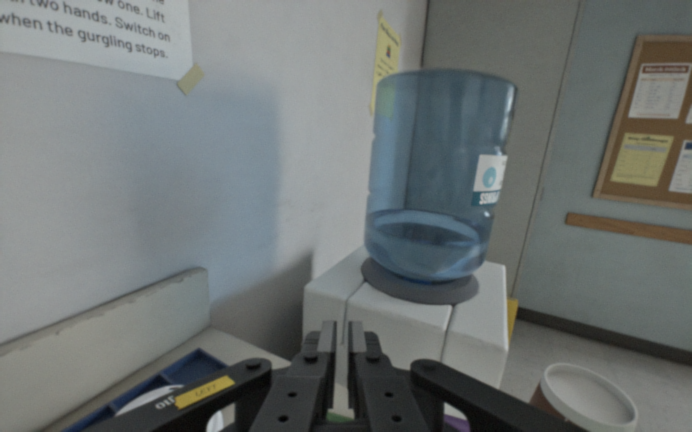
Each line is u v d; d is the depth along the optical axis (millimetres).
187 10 375
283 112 576
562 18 1099
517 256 1339
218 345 433
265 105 530
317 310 508
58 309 312
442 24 1272
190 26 383
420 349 439
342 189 864
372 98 935
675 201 1653
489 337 409
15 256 275
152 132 365
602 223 1818
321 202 770
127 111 337
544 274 2031
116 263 355
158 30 349
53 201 293
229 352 421
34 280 290
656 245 1741
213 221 474
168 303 398
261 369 95
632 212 1757
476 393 84
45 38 265
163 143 380
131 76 334
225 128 462
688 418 1403
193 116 410
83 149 307
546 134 1197
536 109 1193
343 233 924
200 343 434
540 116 1193
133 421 70
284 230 649
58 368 299
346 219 926
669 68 1551
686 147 1587
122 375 359
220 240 493
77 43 286
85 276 329
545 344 1900
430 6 1276
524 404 79
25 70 259
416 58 1276
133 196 359
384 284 514
